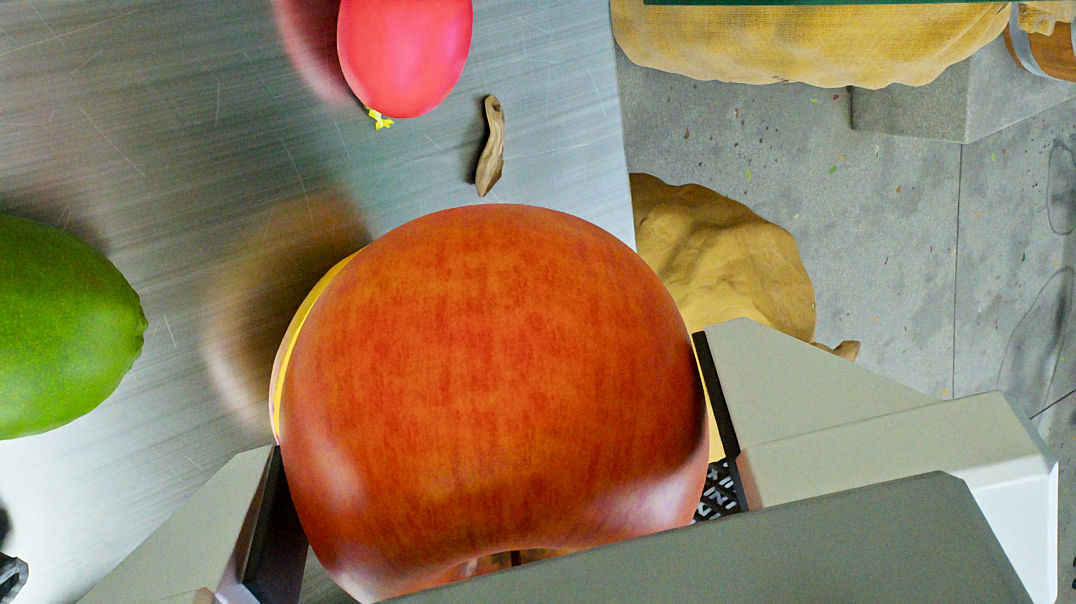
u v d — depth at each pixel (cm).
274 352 36.0
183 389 34.5
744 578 8.4
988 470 9.8
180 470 35.2
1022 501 9.9
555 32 39.5
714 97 162.4
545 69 39.7
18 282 25.6
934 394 227.5
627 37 137.9
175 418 34.6
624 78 150.2
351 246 36.7
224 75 32.4
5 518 32.4
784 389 11.9
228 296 34.5
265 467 14.1
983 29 115.0
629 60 149.8
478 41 37.5
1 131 29.4
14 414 26.3
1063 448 270.6
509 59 38.6
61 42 29.7
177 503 35.5
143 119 31.4
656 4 82.5
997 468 9.8
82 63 30.1
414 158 37.2
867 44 114.3
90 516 33.9
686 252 120.7
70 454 32.9
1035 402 255.3
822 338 197.7
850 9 110.7
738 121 167.2
